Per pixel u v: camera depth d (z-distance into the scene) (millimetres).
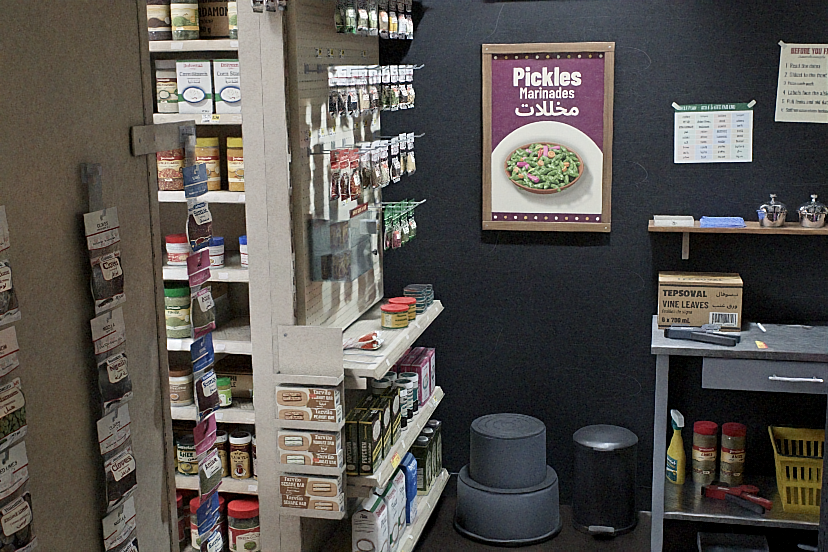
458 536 4105
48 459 1589
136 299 1844
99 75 1700
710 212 4038
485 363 4353
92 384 1708
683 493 3980
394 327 3785
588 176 4107
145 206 1866
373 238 4124
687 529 4138
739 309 3837
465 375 4382
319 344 3295
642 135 4039
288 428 3345
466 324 4339
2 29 1446
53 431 1600
